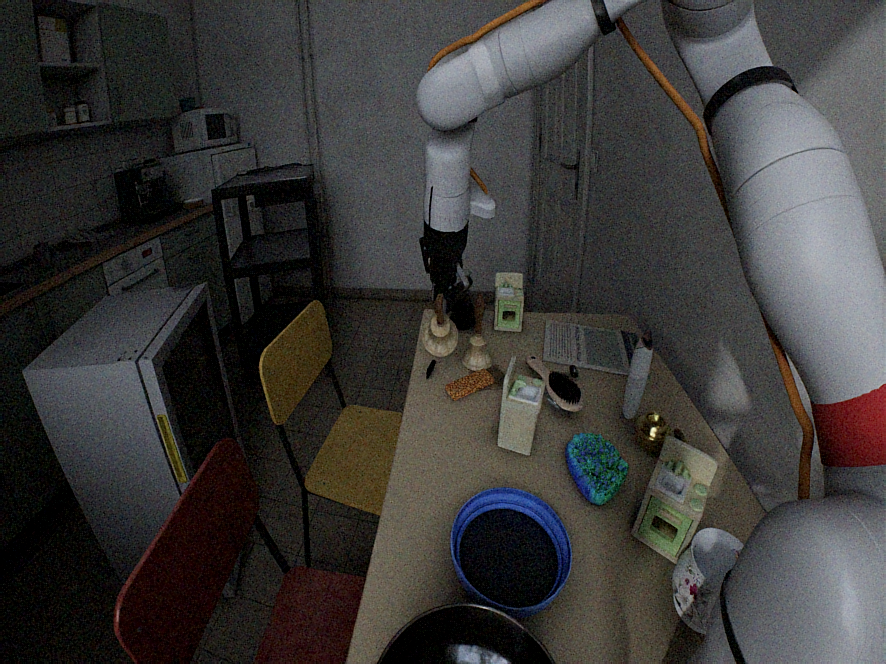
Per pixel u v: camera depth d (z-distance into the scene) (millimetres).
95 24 1702
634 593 383
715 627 170
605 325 987
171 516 499
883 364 113
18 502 1140
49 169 1745
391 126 2773
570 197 1770
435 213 535
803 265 150
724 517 427
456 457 655
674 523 396
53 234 1798
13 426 1156
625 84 1056
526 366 871
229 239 2671
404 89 2662
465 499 573
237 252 2287
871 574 85
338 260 3236
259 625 1043
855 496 117
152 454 900
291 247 2268
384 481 996
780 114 168
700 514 362
